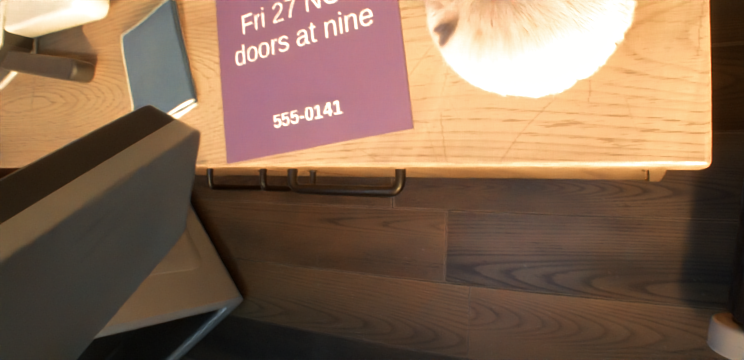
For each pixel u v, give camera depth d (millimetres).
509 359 1061
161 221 63
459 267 1122
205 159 390
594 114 260
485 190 1100
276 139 354
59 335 51
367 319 1225
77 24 466
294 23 349
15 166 534
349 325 1249
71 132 480
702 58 236
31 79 521
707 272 894
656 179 831
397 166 315
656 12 247
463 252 1119
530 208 1053
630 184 963
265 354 1370
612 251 974
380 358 1205
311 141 340
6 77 539
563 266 1017
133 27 425
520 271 1058
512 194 1072
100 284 55
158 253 68
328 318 1278
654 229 940
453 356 1120
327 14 336
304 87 344
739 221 811
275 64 356
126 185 50
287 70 351
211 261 1366
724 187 887
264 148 359
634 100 251
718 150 893
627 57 253
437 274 1145
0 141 549
